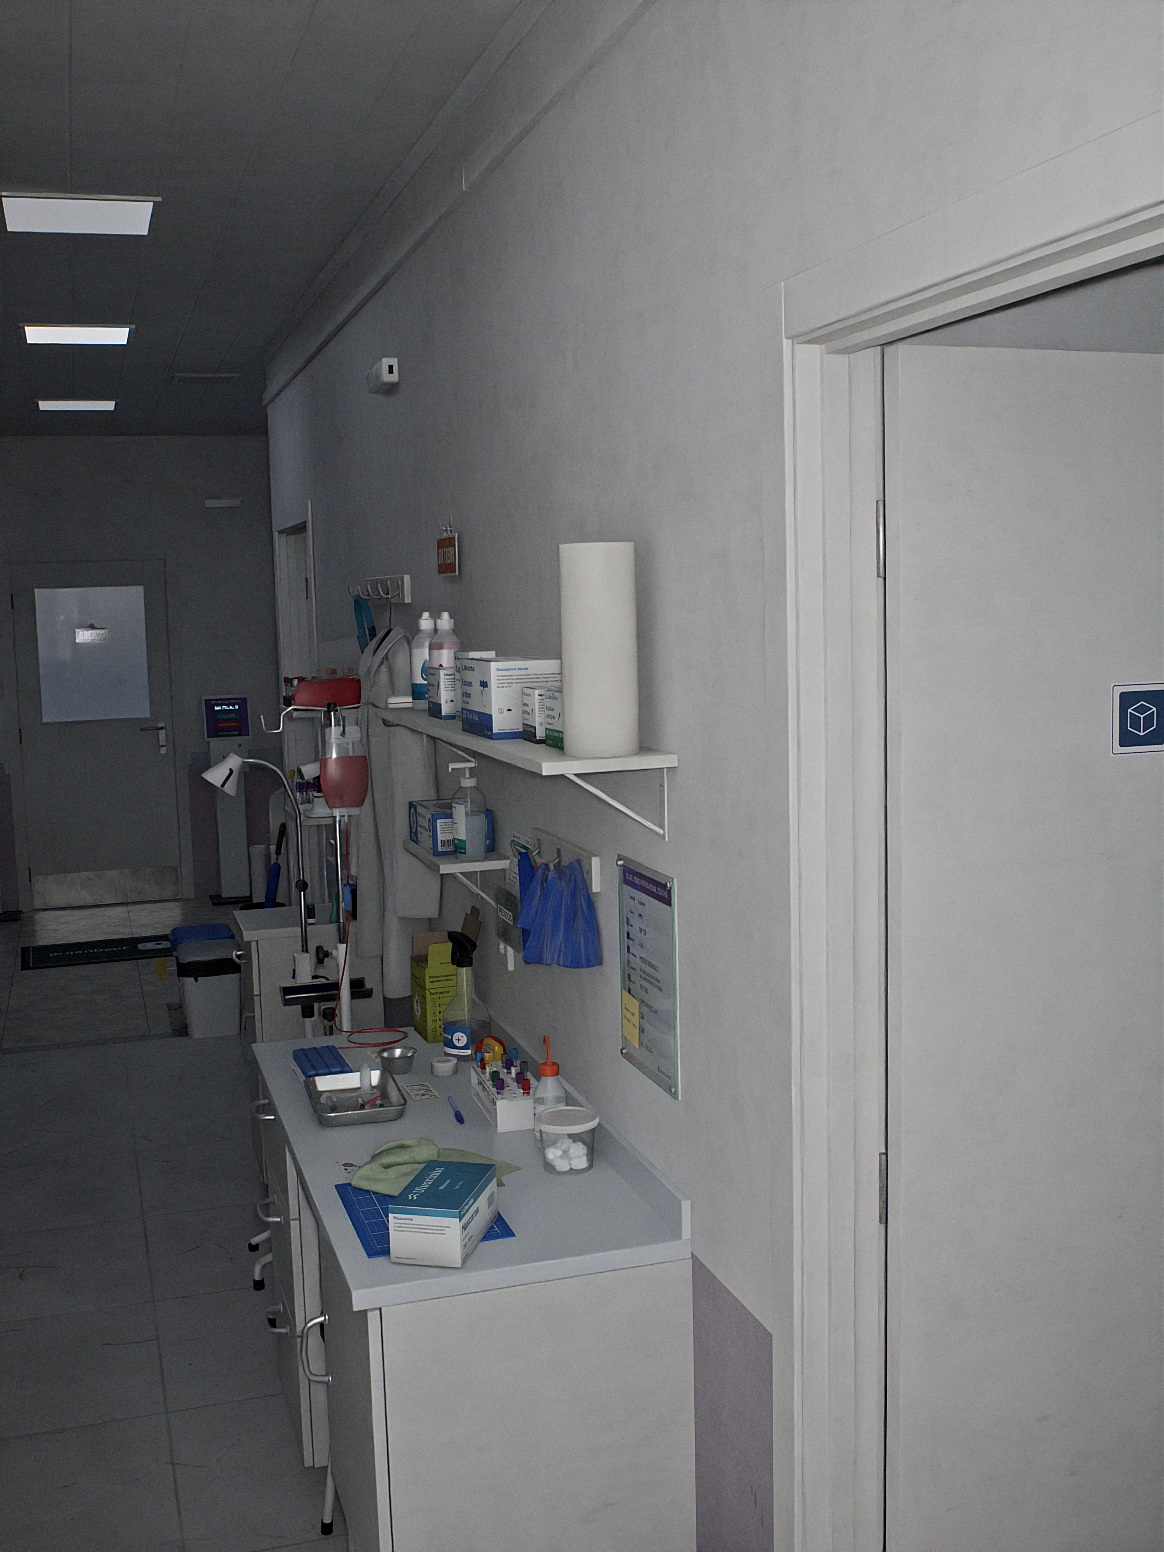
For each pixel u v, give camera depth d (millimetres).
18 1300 4063
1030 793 1900
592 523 2537
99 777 9431
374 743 3938
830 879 1864
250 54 2863
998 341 2079
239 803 9482
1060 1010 1944
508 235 2906
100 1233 4499
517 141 2793
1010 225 1354
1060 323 2105
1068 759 1912
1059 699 1899
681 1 2053
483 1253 2262
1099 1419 2028
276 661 9684
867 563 1851
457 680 2937
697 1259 2276
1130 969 1970
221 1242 4421
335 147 3484
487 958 3390
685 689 2192
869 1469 1978
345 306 4483
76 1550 2958
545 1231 2335
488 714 2549
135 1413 3476
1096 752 1923
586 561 2191
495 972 3330
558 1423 2259
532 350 2801
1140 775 1946
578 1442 2272
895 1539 1961
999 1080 1927
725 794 2077
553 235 2644
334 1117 2817
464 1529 2231
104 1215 4634
